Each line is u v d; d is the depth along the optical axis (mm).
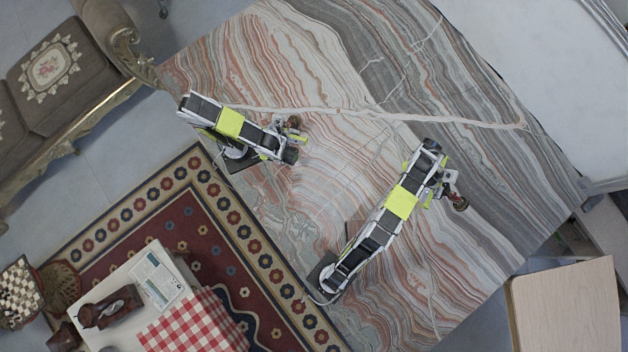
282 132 1093
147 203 2022
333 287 1075
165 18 2274
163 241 1978
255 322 1894
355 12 1394
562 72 1061
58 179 2051
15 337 1840
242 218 2010
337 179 1251
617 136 1006
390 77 1335
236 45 1358
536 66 1150
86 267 1940
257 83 1325
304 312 1908
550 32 1013
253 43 1360
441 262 1195
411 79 1334
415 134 1289
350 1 1405
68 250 1958
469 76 1341
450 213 1230
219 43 1360
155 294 1484
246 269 1952
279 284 1937
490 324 1902
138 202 2023
